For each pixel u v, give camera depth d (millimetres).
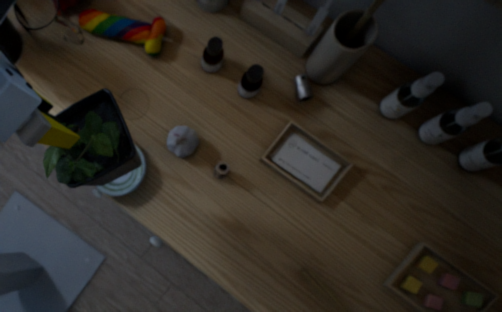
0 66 272
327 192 616
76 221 1540
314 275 631
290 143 636
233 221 654
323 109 638
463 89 594
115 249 1512
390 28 589
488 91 568
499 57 514
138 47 691
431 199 608
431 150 611
